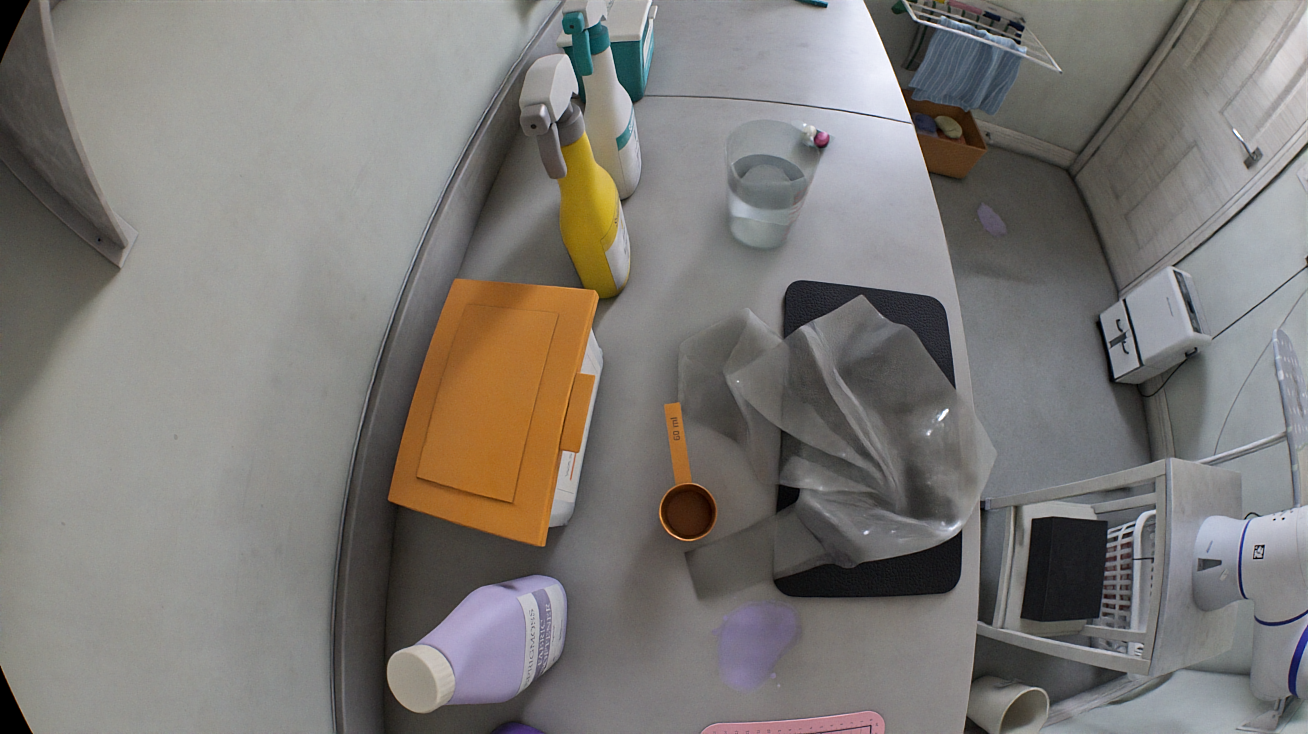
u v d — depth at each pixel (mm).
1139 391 1337
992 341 1435
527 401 313
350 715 251
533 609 280
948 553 364
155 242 119
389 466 374
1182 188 1032
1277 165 484
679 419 381
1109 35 1025
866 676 329
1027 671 1002
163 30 68
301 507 263
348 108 269
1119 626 993
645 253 490
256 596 196
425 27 332
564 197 350
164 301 133
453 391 316
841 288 467
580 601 360
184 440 152
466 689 187
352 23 234
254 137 181
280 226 229
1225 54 559
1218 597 350
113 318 93
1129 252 1429
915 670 328
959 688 316
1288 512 247
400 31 298
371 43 267
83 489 64
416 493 288
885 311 457
